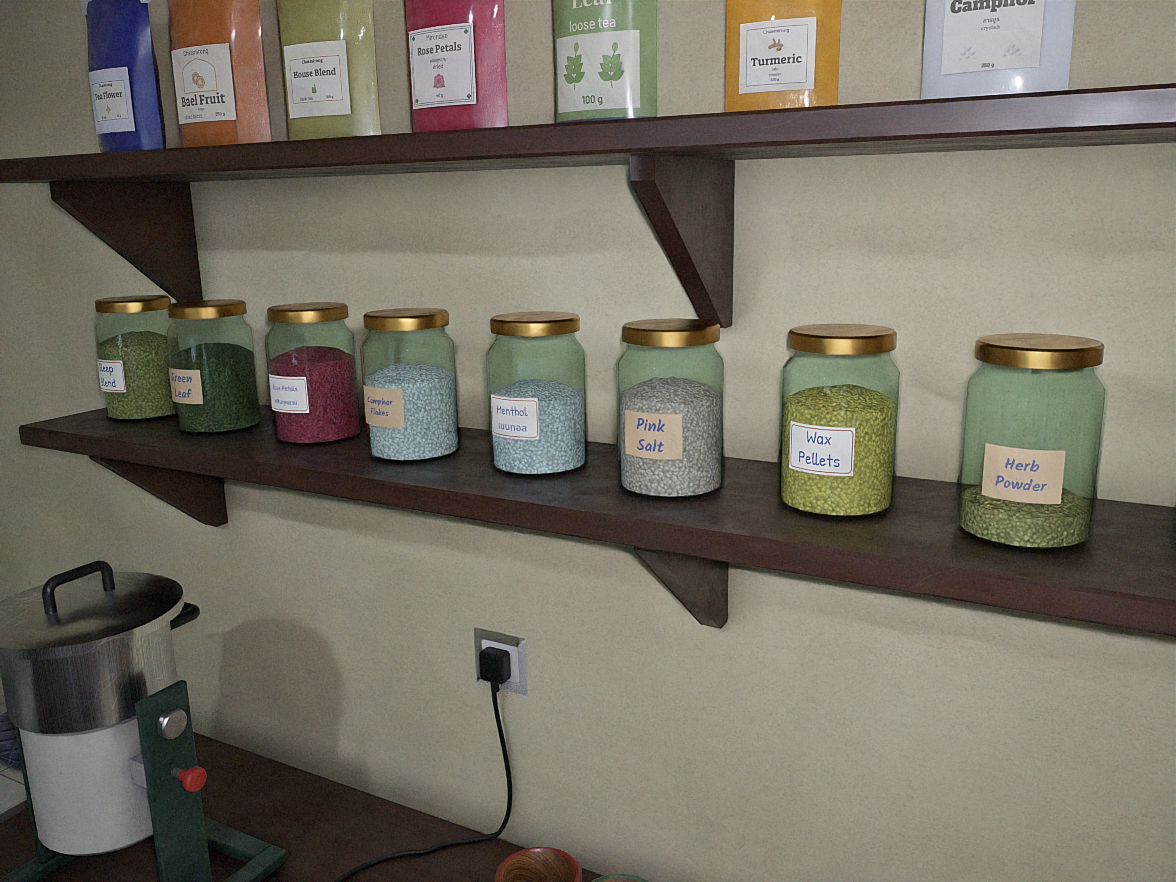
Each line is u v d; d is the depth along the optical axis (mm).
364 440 1103
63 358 1517
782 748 1051
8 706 1033
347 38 989
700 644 1072
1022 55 699
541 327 906
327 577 1337
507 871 1128
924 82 753
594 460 998
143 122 1155
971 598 689
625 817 1176
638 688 1125
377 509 1263
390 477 950
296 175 1115
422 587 1255
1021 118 609
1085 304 818
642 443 849
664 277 998
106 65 1156
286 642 1408
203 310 1109
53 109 1400
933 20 736
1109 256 802
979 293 856
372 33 994
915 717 970
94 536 1581
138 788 1069
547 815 1236
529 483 920
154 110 1155
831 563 734
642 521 808
